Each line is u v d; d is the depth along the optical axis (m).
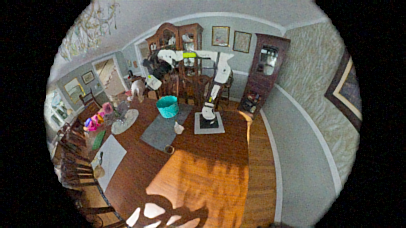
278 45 0.566
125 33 0.754
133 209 0.113
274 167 0.800
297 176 0.342
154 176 0.287
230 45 1.265
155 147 0.415
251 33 0.906
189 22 1.038
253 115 1.565
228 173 0.320
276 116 1.163
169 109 0.557
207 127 0.522
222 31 1.075
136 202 0.151
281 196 0.371
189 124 0.570
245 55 1.314
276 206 0.317
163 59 0.285
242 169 0.328
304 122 0.504
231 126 0.558
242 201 0.200
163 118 0.609
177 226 0.108
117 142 0.385
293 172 0.431
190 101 2.171
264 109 1.668
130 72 2.268
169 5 0.446
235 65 1.552
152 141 0.444
